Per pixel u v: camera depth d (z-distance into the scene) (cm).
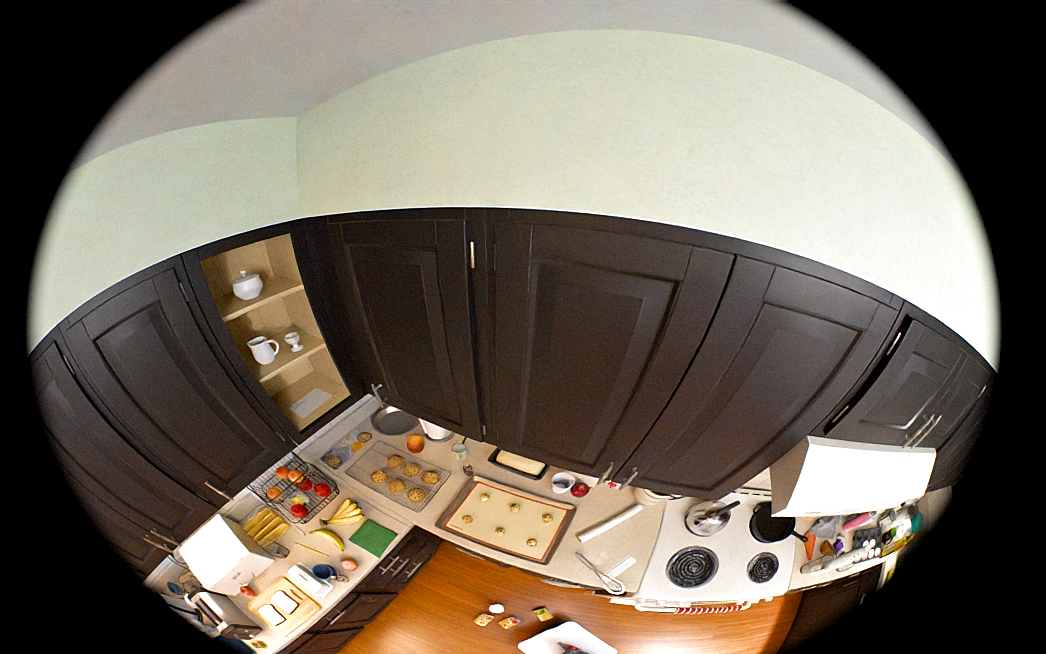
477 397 66.3
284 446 64.5
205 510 33.5
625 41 14.9
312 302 69.1
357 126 34.4
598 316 41.8
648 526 83.0
